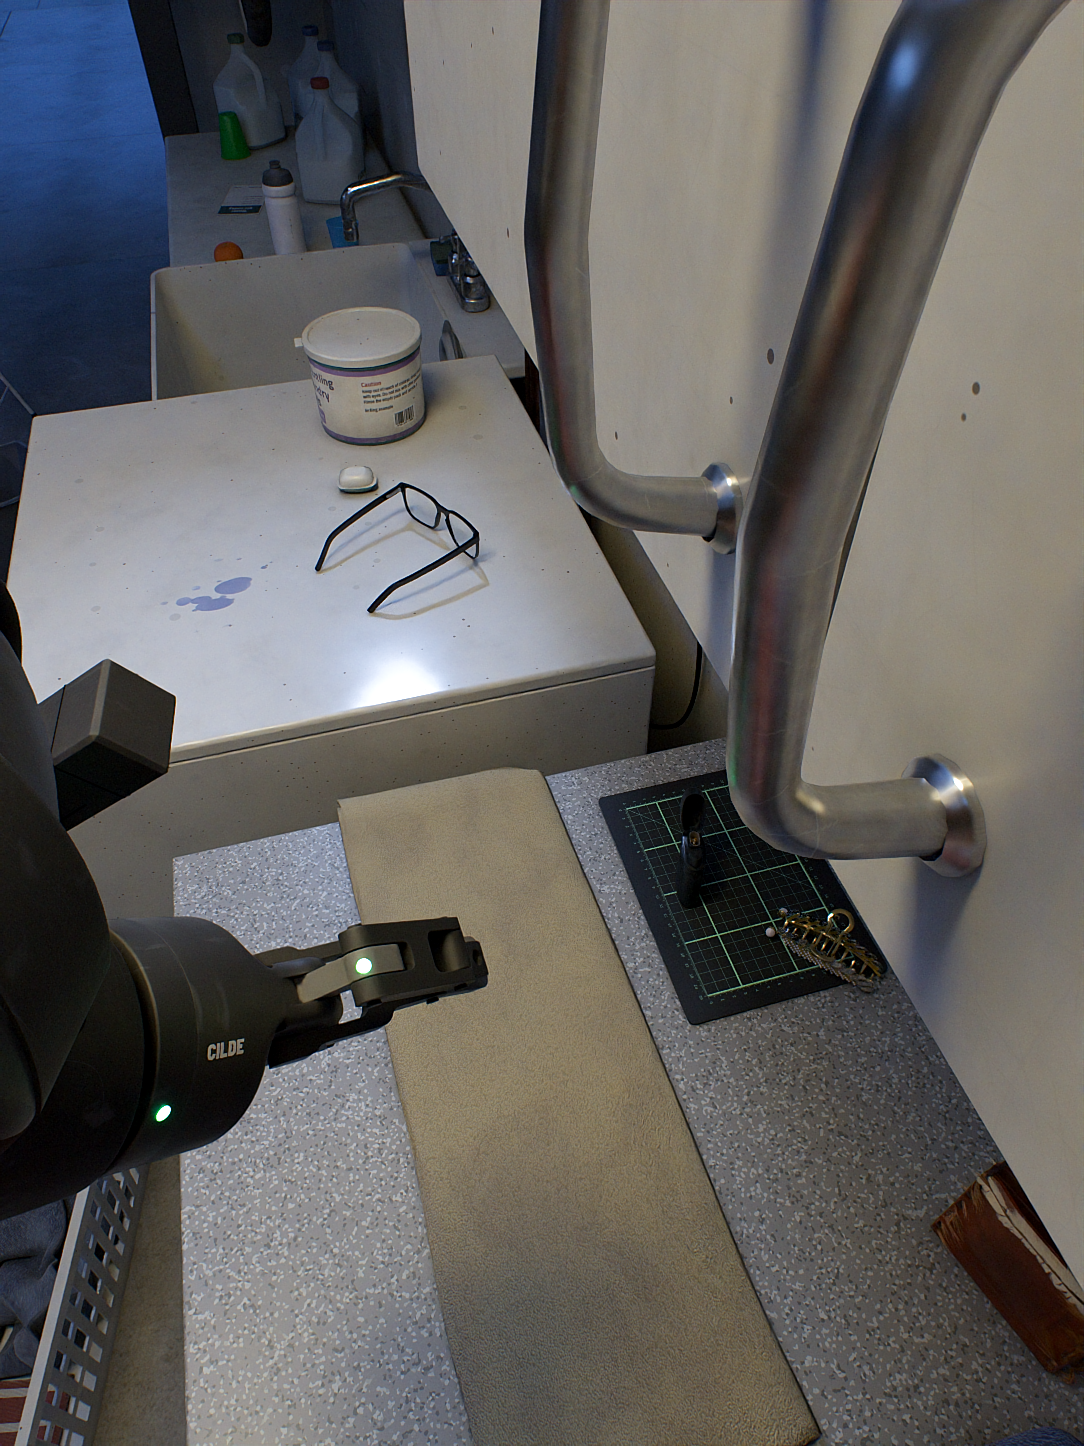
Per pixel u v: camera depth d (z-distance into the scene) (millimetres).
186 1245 663
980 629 144
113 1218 1409
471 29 356
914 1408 597
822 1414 595
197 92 3702
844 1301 637
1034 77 114
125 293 3917
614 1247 652
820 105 156
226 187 2609
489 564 1086
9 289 3952
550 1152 695
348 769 981
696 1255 648
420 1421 594
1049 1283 565
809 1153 702
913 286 84
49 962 107
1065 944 139
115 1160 273
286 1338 625
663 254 228
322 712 928
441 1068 736
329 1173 695
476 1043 752
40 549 1111
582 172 159
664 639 1285
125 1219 1518
